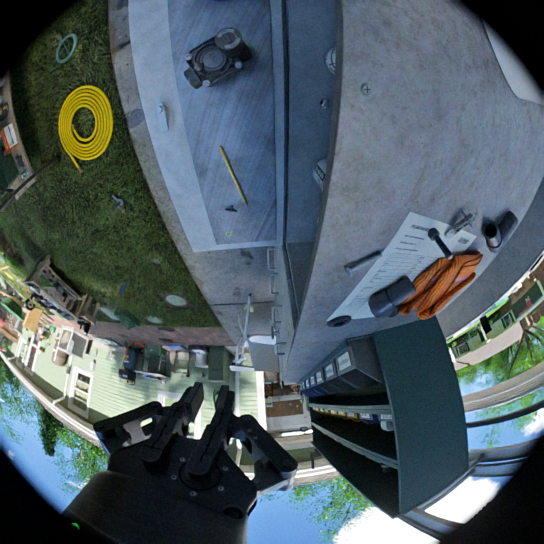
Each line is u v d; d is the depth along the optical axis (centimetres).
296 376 92.6
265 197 43.3
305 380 100.9
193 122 28.4
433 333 36.5
